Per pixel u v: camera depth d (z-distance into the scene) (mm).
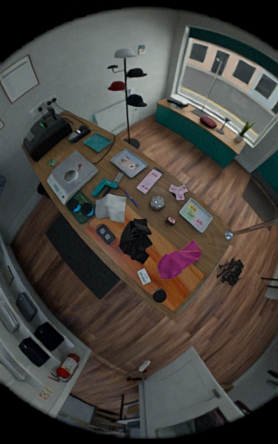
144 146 1904
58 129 696
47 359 450
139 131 1988
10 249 1364
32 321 837
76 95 874
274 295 1243
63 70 470
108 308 1367
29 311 780
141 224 671
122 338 1273
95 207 685
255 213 1765
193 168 1857
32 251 1444
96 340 1233
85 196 696
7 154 718
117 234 662
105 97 1172
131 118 1754
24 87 326
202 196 1756
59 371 466
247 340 1246
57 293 1351
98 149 776
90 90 934
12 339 411
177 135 2014
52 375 397
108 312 1354
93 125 843
